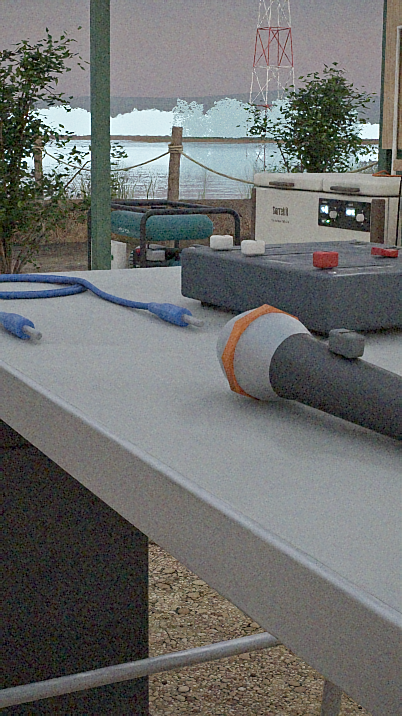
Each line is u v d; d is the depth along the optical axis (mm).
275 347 610
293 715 1693
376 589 375
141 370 726
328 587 388
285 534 427
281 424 592
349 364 574
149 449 542
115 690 1519
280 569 418
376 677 365
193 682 1795
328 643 391
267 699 1742
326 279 824
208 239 9761
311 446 550
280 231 3697
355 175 3734
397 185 3215
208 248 1011
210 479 495
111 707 1522
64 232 9386
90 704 1511
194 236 4856
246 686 1783
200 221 4850
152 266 4712
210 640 1948
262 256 947
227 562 458
